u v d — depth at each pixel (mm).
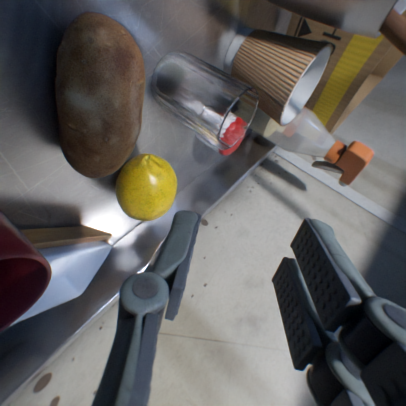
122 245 399
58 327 329
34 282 171
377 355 72
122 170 278
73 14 175
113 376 57
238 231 458
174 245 95
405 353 64
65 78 164
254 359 348
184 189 471
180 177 438
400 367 65
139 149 306
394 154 614
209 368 338
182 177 444
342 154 388
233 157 530
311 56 271
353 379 81
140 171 267
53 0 166
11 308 169
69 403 313
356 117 688
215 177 495
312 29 394
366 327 73
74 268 304
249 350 353
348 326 80
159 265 85
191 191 470
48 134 205
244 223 469
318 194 523
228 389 327
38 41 169
